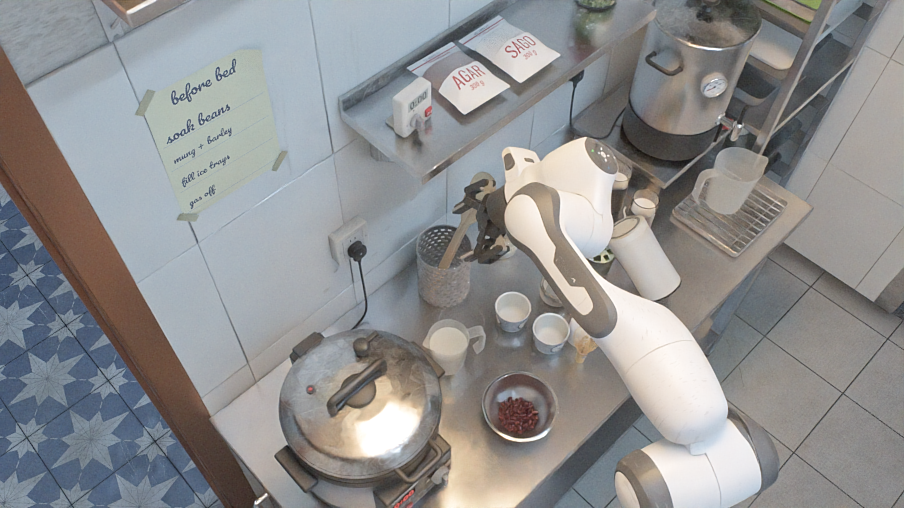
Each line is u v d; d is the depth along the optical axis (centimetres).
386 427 144.4
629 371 104.6
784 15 193.4
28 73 97.3
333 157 151.2
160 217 127.5
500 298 186.5
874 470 249.9
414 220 188.5
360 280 187.7
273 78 126.5
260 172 138.0
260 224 147.2
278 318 171.9
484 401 170.4
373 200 170.1
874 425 258.7
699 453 101.4
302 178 147.7
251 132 130.2
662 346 102.8
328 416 145.5
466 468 168.5
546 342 185.1
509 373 174.3
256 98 126.3
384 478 144.3
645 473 101.1
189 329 151.4
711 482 100.5
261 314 166.2
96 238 120.5
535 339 181.1
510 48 145.4
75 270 122.6
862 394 265.2
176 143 120.1
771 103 220.5
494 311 191.3
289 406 147.9
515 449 170.8
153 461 254.8
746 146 234.9
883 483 247.5
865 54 234.9
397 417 145.5
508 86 143.1
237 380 175.7
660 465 101.6
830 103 246.9
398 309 192.0
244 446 172.0
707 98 183.2
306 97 134.8
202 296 148.0
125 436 260.0
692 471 100.7
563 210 114.1
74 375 273.3
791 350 275.3
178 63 111.4
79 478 251.8
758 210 207.9
